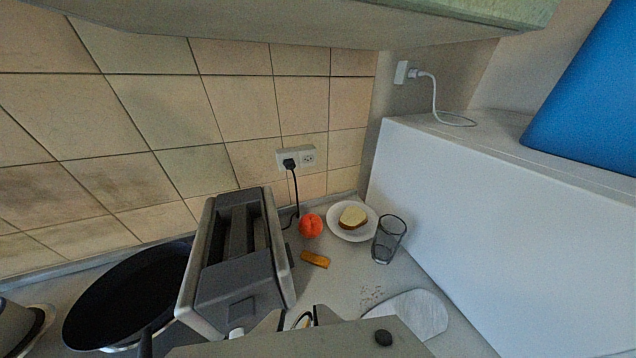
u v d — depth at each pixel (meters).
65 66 0.278
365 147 0.640
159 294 0.393
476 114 0.565
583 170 0.248
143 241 0.493
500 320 0.320
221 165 0.462
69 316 0.325
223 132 0.421
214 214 0.382
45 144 0.316
